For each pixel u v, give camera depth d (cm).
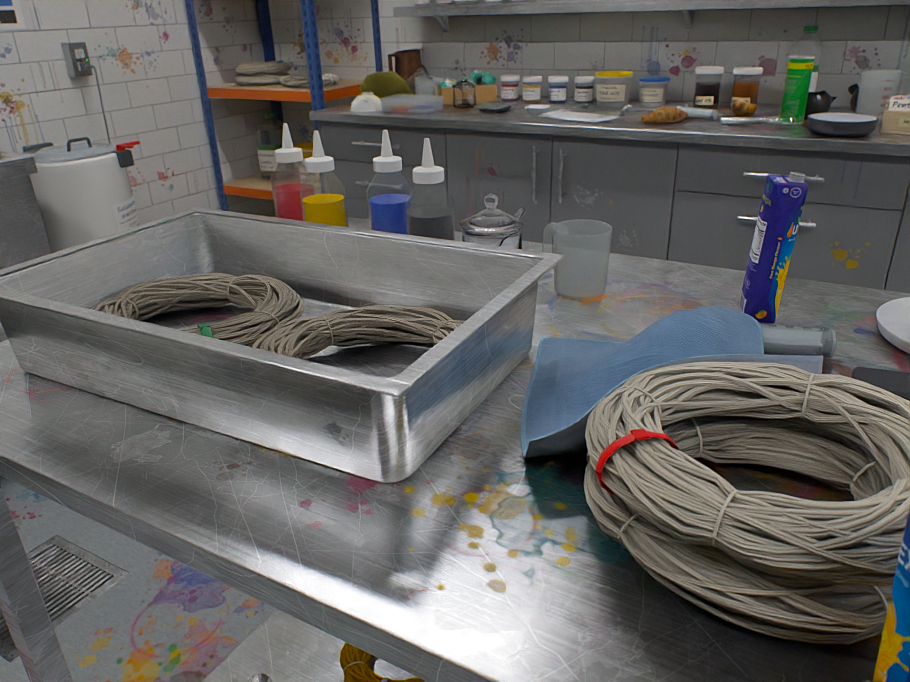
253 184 326.9
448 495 55.2
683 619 43.6
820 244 197.9
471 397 64.6
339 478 57.7
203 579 173.2
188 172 318.0
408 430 54.8
